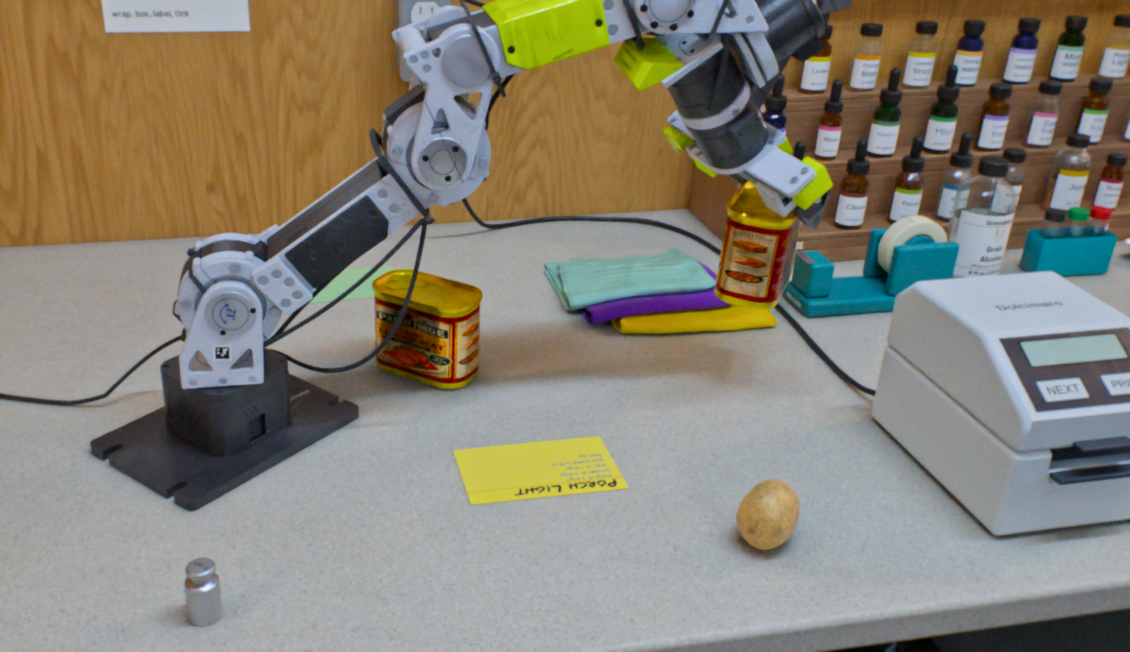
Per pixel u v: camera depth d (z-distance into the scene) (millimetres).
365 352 1072
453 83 801
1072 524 848
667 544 820
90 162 1256
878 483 900
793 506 804
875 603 771
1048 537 844
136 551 798
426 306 980
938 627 780
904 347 926
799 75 1405
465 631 733
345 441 931
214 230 1321
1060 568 812
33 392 990
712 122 874
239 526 826
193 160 1280
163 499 854
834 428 972
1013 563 815
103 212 1283
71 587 763
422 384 1019
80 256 1255
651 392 1018
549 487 878
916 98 1372
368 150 1320
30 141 1232
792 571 798
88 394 989
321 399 973
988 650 1559
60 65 1205
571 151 1380
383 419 963
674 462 917
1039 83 1437
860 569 803
